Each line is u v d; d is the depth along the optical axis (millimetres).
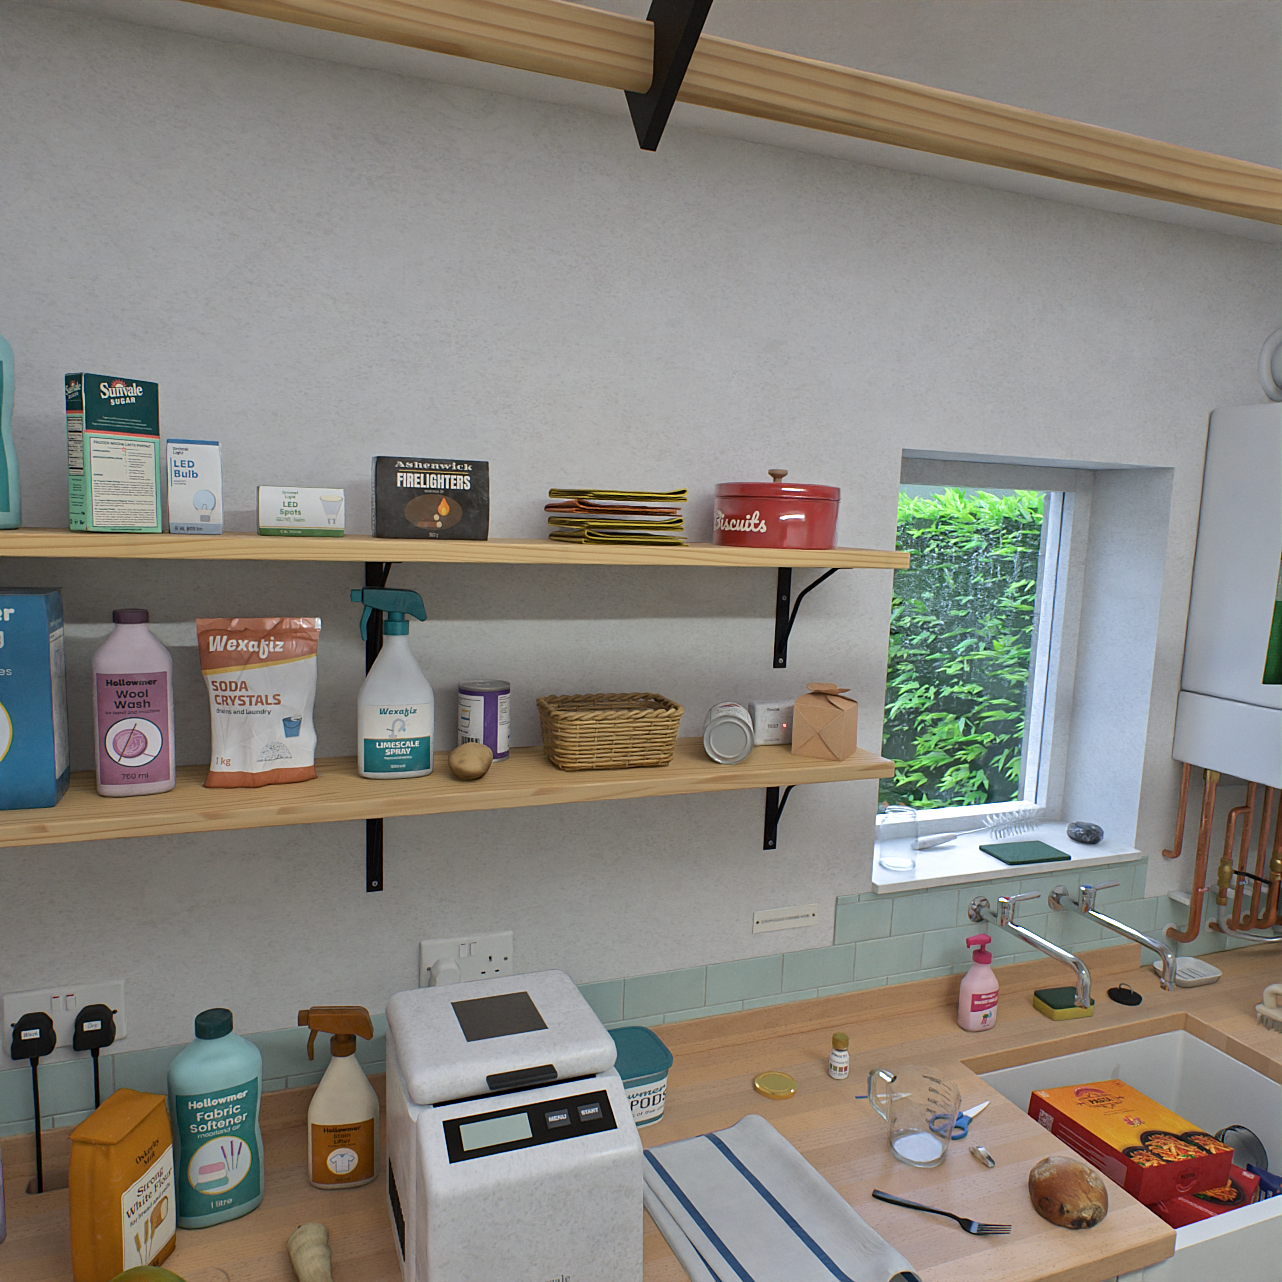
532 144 1418
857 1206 1351
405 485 1277
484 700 1414
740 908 1729
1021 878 1957
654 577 1582
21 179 1201
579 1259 1082
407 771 1328
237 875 1409
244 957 1428
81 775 1294
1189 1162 1505
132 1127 1132
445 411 1426
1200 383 1956
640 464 1547
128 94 1230
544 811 1568
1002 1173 1430
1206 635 1987
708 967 1716
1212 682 1976
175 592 1328
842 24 1163
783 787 1727
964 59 1239
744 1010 1755
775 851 1739
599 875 1619
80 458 1103
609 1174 1090
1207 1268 1374
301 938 1454
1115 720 2107
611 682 1580
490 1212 1041
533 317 1453
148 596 1317
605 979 1650
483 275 1419
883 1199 1362
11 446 1126
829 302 1629
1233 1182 1570
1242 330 1978
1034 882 1971
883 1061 1716
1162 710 2042
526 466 1480
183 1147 1248
